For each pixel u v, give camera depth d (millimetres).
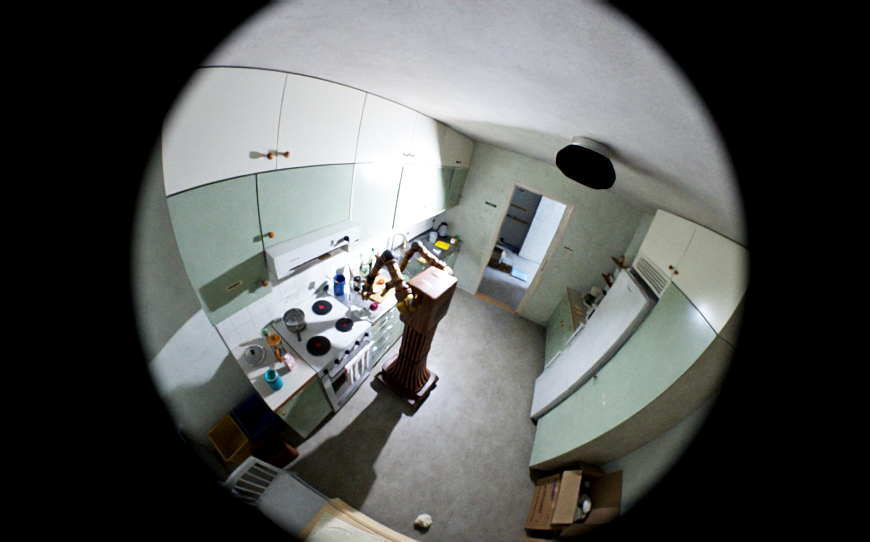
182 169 307
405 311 1213
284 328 1291
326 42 310
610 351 1240
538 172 2613
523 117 802
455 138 2155
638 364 897
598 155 661
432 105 1074
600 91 290
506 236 6547
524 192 5789
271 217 767
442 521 880
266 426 1001
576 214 2586
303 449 1143
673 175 435
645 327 987
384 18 227
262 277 822
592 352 1452
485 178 2974
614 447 831
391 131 1245
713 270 491
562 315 2780
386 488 1081
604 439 844
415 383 1821
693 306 597
